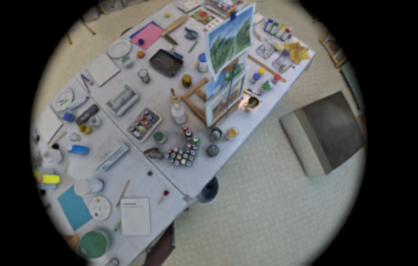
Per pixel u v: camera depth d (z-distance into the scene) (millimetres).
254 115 1149
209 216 1644
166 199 1007
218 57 567
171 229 1099
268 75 1234
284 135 1863
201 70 1209
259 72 1162
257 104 1058
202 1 1453
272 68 1252
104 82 1200
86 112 1123
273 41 1327
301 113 1576
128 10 2387
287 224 1618
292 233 1592
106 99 1175
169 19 1376
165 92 1189
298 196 1691
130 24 2292
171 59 1241
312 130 1543
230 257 1539
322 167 1452
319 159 1462
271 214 1647
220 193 1702
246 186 1721
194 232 1603
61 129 1115
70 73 2075
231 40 552
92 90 1195
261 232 1602
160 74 1228
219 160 1069
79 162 1057
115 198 1003
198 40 1314
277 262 1515
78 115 1143
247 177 1744
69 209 973
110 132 1112
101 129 1117
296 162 1785
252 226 1618
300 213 1645
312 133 1525
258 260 1527
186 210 1597
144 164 1059
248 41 621
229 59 617
